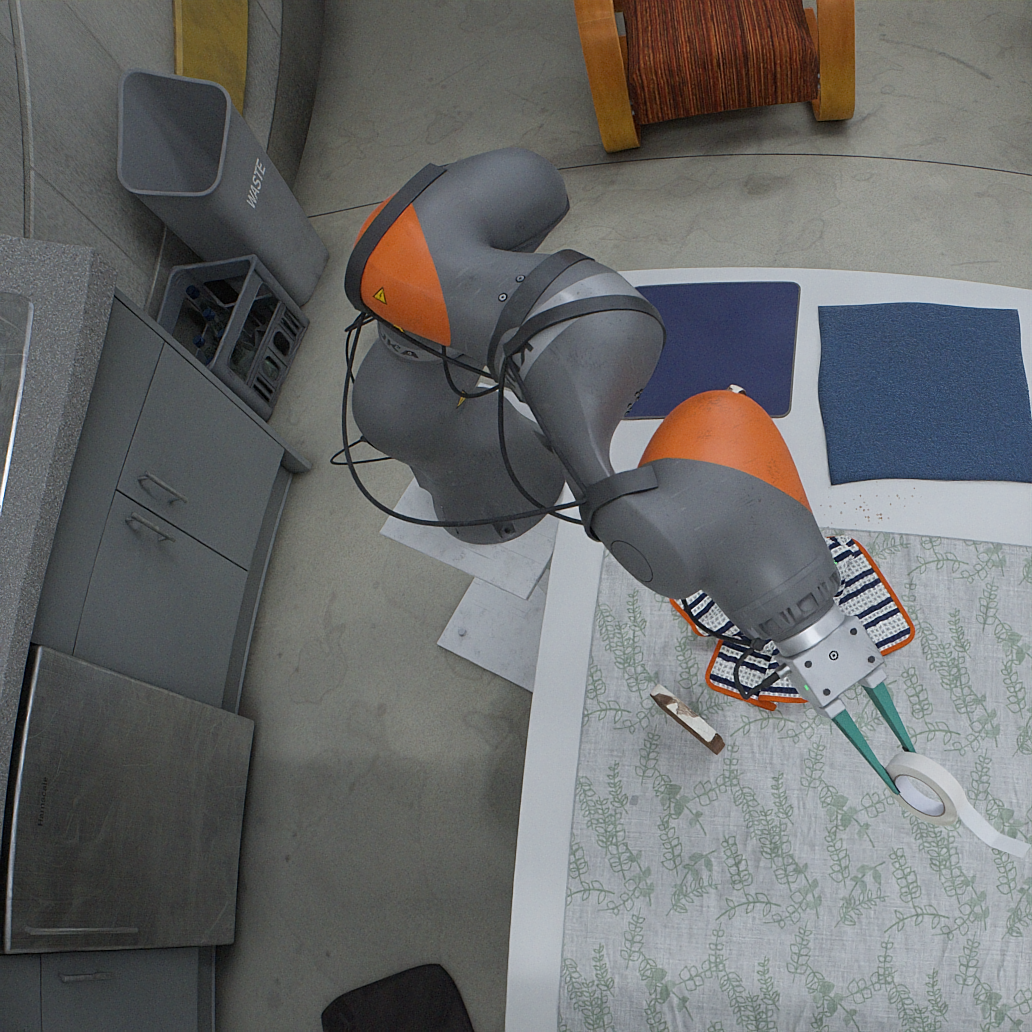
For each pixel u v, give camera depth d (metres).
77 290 0.969
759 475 0.620
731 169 1.916
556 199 0.593
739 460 0.609
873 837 1.104
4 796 0.973
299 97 1.884
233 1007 1.831
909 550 1.118
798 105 1.929
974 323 1.129
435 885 1.843
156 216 1.529
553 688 1.113
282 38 1.820
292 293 1.822
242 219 1.500
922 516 1.122
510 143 1.926
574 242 1.905
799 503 0.654
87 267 0.970
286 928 1.838
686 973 1.098
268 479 1.696
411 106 1.937
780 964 1.099
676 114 1.719
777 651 1.079
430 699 1.857
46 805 1.083
